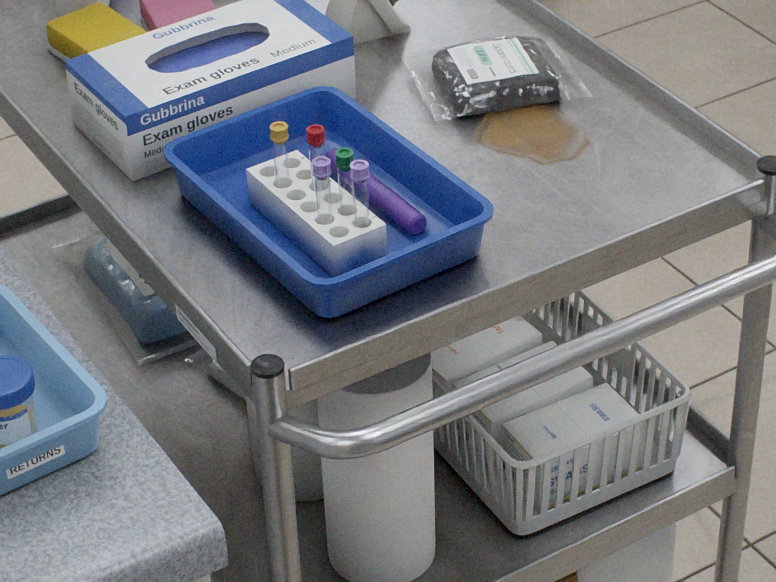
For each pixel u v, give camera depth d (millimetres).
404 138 1688
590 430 1852
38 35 1946
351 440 1450
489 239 1644
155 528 1317
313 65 1778
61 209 2283
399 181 1703
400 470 1701
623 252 1620
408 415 1466
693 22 3680
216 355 1549
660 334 2925
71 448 1358
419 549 1773
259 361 1478
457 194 1633
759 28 3658
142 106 1699
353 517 1735
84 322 2110
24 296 1530
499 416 1872
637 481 1870
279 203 1637
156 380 2029
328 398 1669
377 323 1556
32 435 1327
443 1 1977
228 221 1632
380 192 1664
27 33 1950
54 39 1896
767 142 3340
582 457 1840
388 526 1736
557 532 1835
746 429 1850
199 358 2056
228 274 1614
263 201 1663
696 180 1707
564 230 1652
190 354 2062
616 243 1610
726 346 2898
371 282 1558
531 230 1653
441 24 1939
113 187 1721
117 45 1787
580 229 1652
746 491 1903
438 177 1649
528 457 1833
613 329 1542
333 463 1712
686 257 3079
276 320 1563
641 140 1761
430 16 1952
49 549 1303
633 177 1713
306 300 1563
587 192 1696
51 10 1987
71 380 1390
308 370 1493
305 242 1621
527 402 1887
